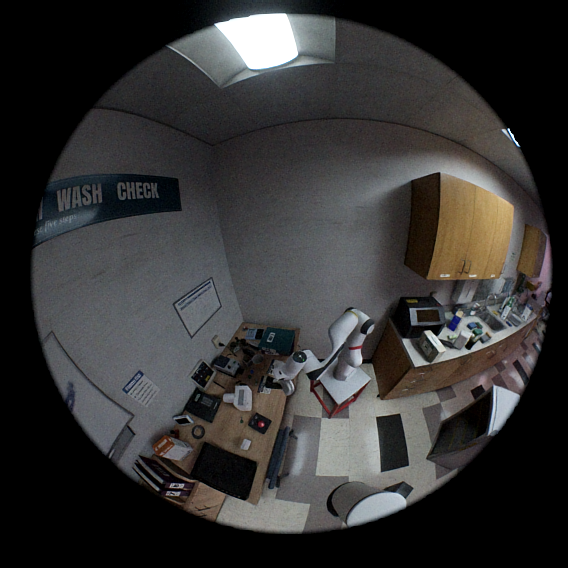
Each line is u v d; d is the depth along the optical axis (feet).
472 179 1.713
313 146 2.653
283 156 2.878
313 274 4.033
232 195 3.510
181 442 1.145
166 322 2.186
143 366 1.480
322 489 1.157
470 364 2.096
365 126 2.151
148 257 1.854
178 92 0.778
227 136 2.646
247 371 3.265
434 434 1.538
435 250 2.097
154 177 1.659
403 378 2.639
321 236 3.562
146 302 1.797
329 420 3.294
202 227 3.228
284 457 2.230
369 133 2.214
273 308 4.824
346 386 2.975
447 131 1.269
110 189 0.935
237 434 1.726
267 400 2.517
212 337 3.555
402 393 3.026
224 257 4.268
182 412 1.919
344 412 3.470
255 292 4.693
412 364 2.362
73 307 0.532
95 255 0.906
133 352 1.373
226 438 1.606
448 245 1.968
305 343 5.287
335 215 3.276
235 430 1.801
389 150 2.282
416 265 2.751
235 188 3.413
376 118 1.911
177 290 2.537
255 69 0.836
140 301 1.680
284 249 3.897
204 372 2.793
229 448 1.417
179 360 2.325
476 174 1.571
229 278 4.561
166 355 2.034
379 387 3.730
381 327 4.342
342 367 2.963
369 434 2.528
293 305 4.608
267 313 4.978
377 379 4.058
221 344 3.605
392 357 3.427
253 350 3.969
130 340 1.375
